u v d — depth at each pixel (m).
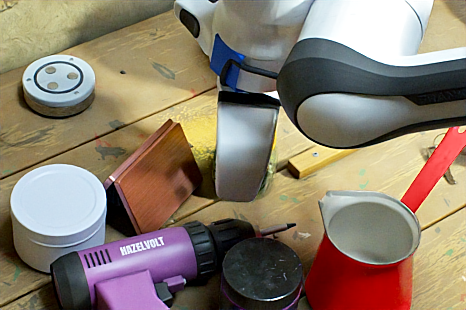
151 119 1.198
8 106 1.200
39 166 1.138
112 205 1.105
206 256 1.008
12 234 1.071
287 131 1.197
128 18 1.322
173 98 1.225
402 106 0.804
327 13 0.844
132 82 1.240
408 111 0.807
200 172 1.128
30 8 1.218
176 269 0.999
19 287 1.026
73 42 1.291
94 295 0.977
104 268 0.979
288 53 0.925
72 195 1.028
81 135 1.174
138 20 1.334
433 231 1.106
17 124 1.181
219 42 0.935
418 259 1.078
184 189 1.109
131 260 0.987
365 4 0.840
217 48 0.943
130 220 1.092
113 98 1.219
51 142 1.164
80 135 1.174
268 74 0.920
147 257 0.991
